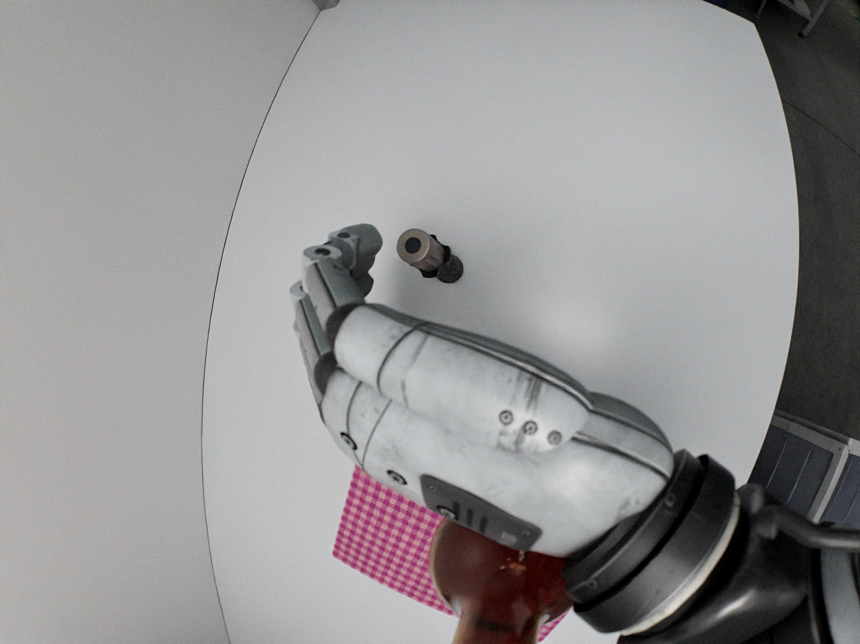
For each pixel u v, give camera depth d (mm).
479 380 79
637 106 256
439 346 85
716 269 238
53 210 172
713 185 234
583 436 71
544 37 284
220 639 474
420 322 93
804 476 261
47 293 187
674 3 216
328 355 114
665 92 243
